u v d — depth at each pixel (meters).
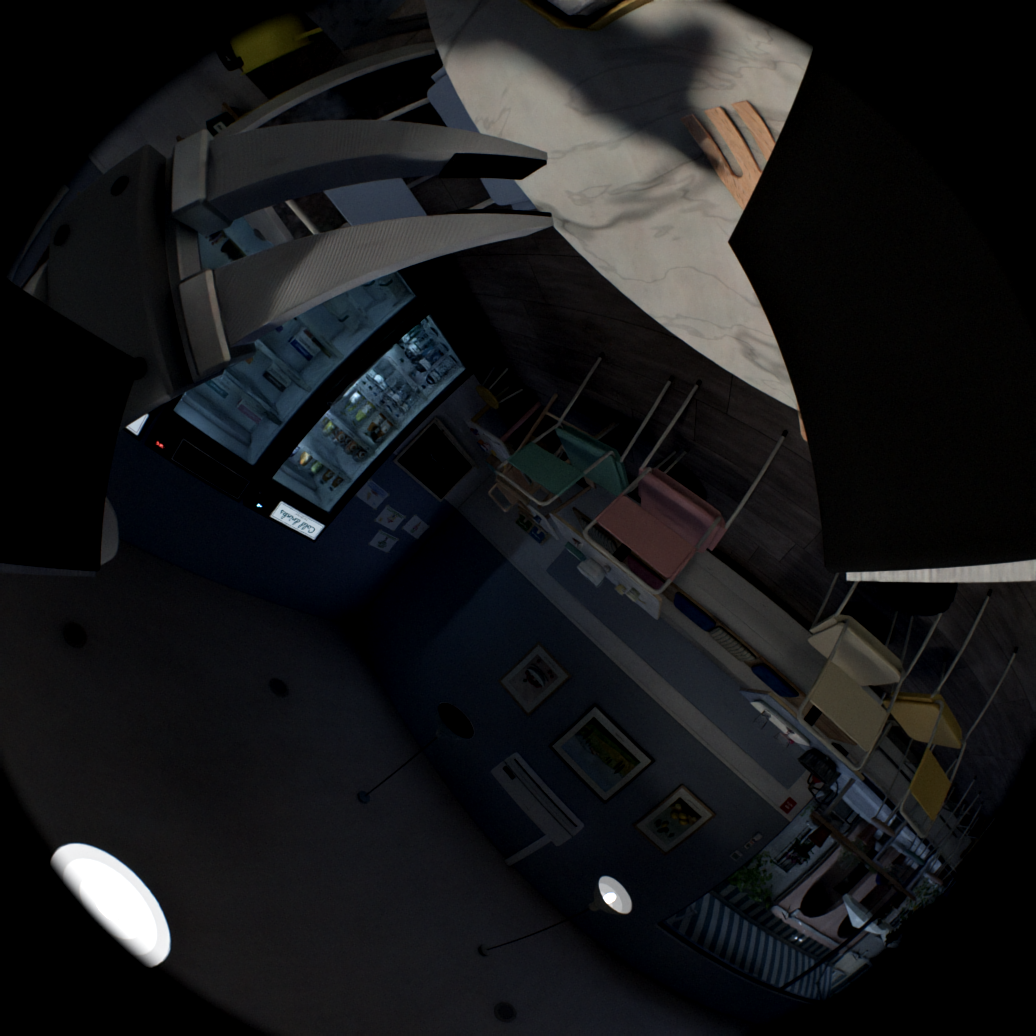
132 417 0.050
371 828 1.655
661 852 1.751
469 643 3.243
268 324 0.070
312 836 1.269
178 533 1.917
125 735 0.740
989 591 0.320
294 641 2.790
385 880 1.298
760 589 2.017
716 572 2.171
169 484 1.701
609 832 2.014
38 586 0.564
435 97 0.290
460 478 3.704
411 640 3.510
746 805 1.685
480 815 2.441
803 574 1.504
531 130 0.162
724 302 0.218
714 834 1.672
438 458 3.347
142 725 0.892
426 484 3.442
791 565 1.560
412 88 0.324
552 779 2.403
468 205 1.130
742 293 0.196
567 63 0.076
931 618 0.682
